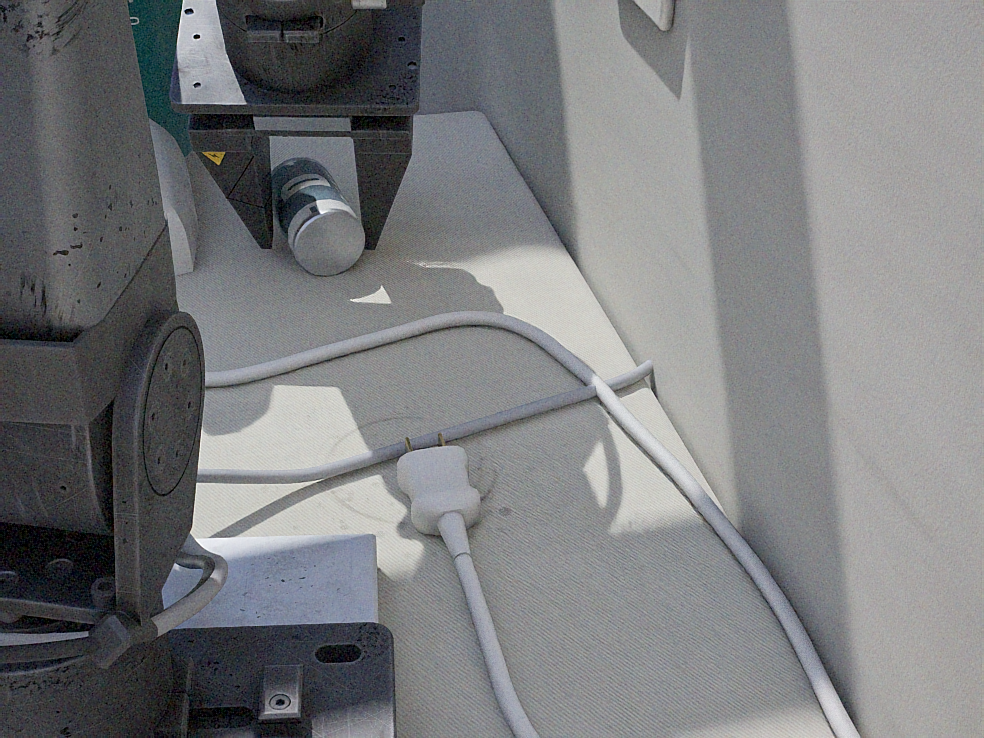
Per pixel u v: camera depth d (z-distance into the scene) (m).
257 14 0.537
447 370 0.597
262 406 0.571
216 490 0.526
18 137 0.288
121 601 0.342
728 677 0.459
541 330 0.613
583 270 0.681
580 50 0.646
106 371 0.319
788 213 0.458
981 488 0.367
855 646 0.448
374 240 0.662
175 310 0.368
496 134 0.797
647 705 0.447
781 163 0.458
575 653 0.465
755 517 0.514
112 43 0.301
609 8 0.601
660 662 0.463
